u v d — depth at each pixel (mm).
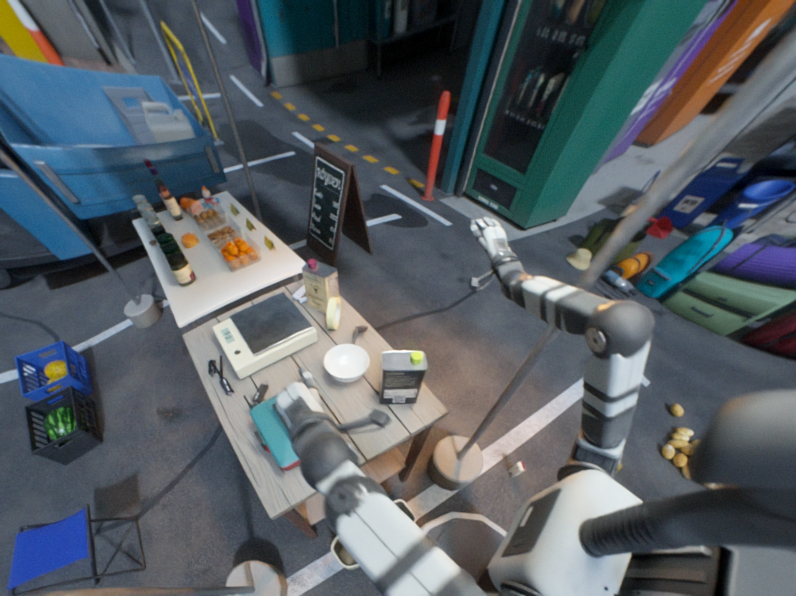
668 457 1633
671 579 371
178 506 1528
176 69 4423
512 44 2093
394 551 254
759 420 195
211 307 1121
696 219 2798
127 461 1624
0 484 1557
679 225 2736
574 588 408
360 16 4491
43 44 3694
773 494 205
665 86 3053
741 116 348
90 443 1603
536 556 458
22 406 1784
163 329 2045
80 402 1612
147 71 4294
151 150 1809
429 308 2102
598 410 459
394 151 3500
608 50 1807
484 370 1887
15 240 2044
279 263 1229
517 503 1554
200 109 3979
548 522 489
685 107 3275
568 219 2836
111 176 1806
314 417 393
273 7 4044
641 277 2307
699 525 266
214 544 1458
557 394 1833
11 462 1615
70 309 2184
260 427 835
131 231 2250
